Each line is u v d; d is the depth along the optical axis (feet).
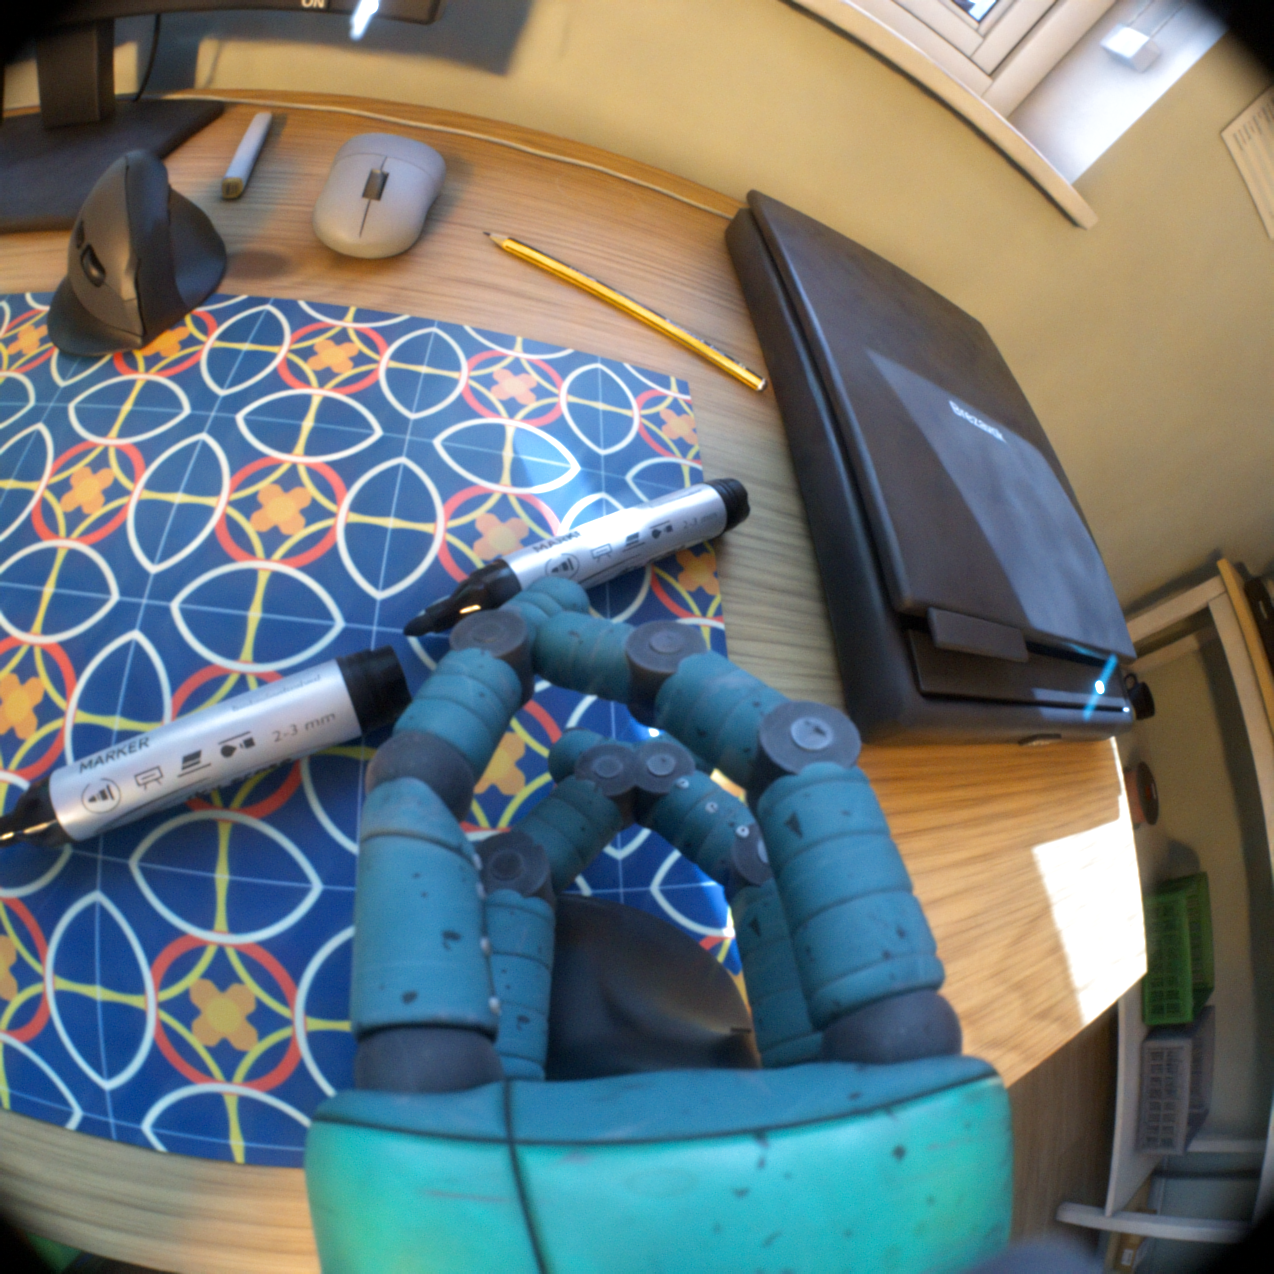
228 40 0.738
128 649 0.428
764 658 0.729
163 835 0.389
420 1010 0.191
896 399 0.853
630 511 0.647
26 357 0.446
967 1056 0.171
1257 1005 3.016
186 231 0.550
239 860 0.413
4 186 0.442
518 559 0.566
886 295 1.076
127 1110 0.270
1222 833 4.060
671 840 0.429
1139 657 5.415
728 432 0.877
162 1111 0.286
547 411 0.740
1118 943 0.853
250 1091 0.333
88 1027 0.287
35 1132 0.209
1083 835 0.906
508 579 0.553
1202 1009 3.284
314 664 0.506
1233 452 2.311
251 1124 0.319
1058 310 1.719
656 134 1.261
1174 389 1.974
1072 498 1.103
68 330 0.471
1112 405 2.162
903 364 0.934
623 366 0.837
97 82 0.486
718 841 0.400
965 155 1.217
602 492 0.722
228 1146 0.299
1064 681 0.847
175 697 0.436
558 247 0.923
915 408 0.872
